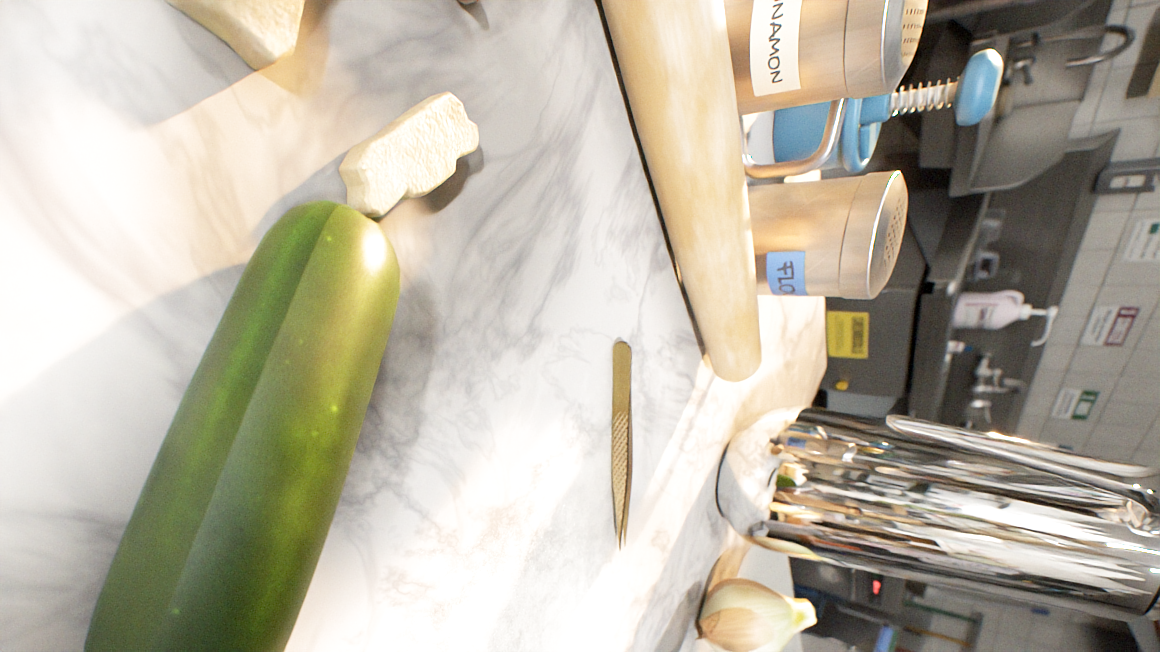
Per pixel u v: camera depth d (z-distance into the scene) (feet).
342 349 0.477
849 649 4.616
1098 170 5.963
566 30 0.802
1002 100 5.769
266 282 0.469
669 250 1.163
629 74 0.865
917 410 7.137
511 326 0.856
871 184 1.138
